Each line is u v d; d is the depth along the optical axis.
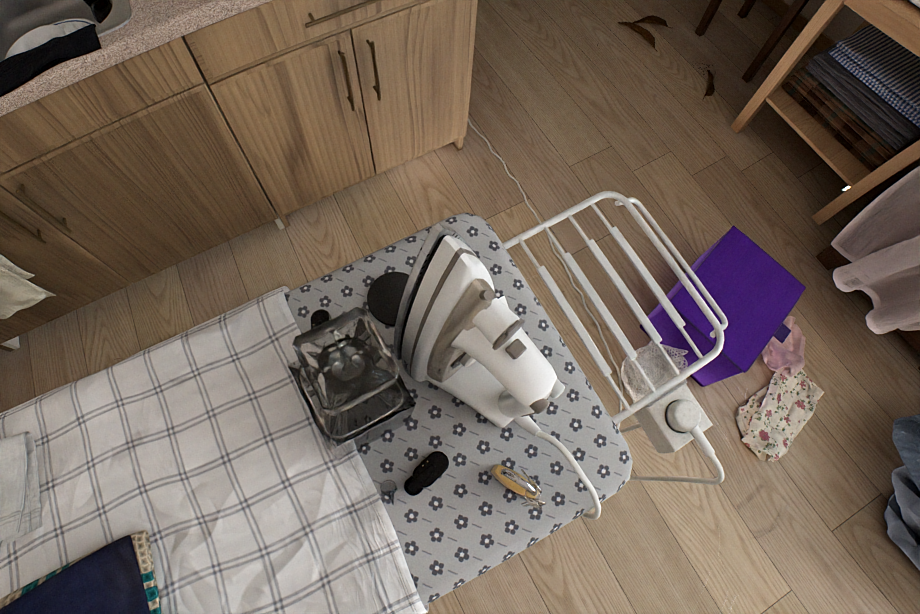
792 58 1.465
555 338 0.612
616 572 1.164
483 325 0.395
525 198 1.706
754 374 1.387
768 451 1.231
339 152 1.469
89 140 1.012
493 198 1.718
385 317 0.627
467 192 1.733
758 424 1.273
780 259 1.560
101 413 0.578
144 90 0.987
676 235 1.623
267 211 1.536
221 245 1.671
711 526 1.201
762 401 1.346
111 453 0.555
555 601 1.141
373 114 1.401
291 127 1.289
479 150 1.814
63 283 1.333
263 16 0.986
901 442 1.153
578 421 0.561
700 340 1.256
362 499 0.528
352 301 0.645
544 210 1.689
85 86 0.909
